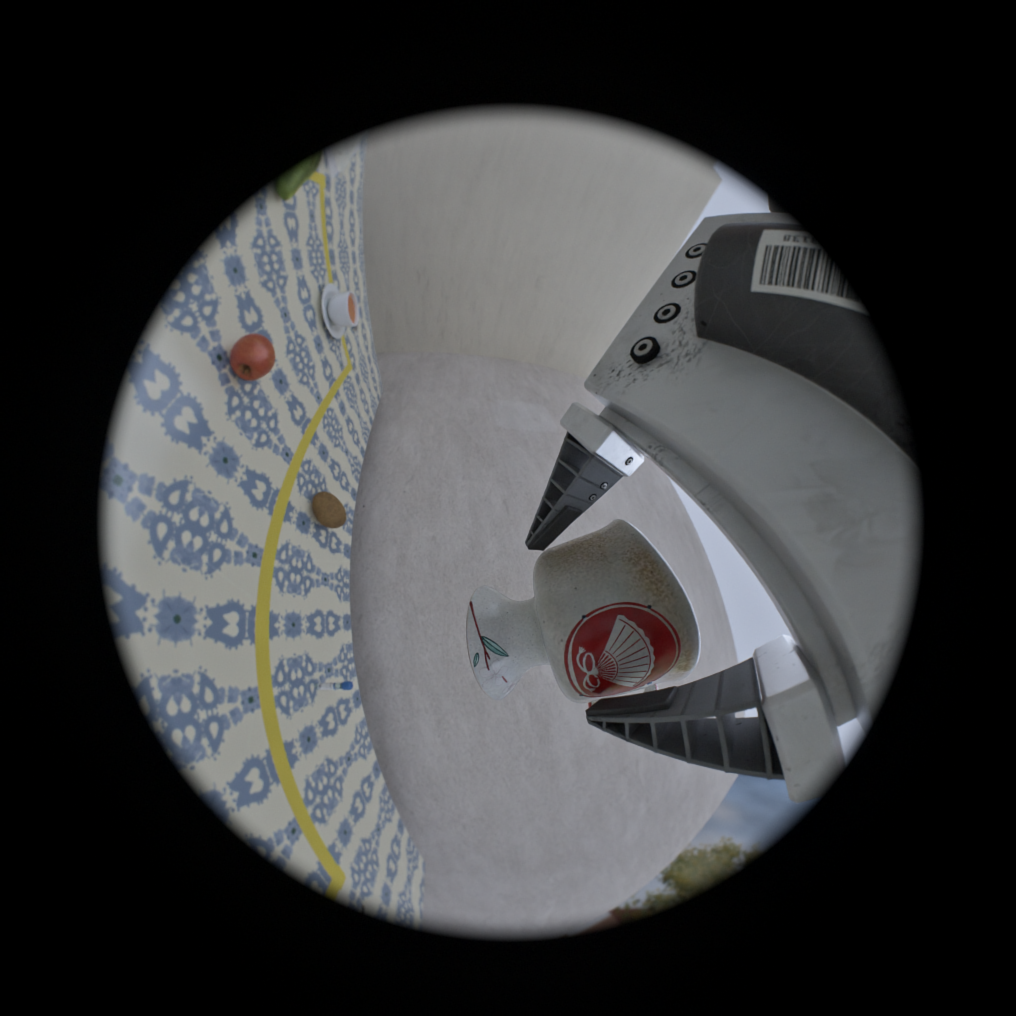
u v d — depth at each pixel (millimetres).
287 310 134
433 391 1031
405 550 621
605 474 70
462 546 684
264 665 122
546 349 1482
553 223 524
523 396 1244
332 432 388
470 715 448
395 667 457
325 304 221
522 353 1487
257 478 166
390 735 355
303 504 281
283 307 123
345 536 448
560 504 77
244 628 112
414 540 644
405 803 246
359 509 629
